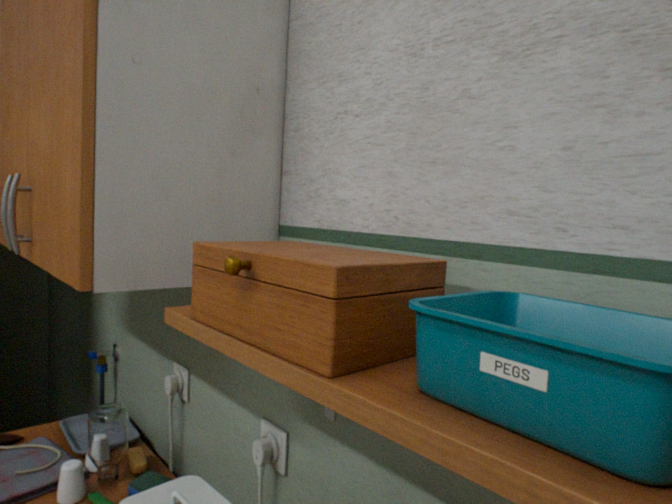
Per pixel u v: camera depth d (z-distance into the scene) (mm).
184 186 700
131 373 1405
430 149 586
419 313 379
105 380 1602
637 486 261
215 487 1022
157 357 1251
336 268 401
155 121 661
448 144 566
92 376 1721
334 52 714
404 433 339
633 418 259
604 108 437
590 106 446
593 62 444
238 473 947
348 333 418
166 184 681
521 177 499
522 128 497
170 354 1186
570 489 255
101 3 599
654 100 407
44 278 2270
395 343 466
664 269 404
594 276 446
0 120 1162
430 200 587
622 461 265
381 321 448
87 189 612
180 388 1108
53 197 726
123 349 1455
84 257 618
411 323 482
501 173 516
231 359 958
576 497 250
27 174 891
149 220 670
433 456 320
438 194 578
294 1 785
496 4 516
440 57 572
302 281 433
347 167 697
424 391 380
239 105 749
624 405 262
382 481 654
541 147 482
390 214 636
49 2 732
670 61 398
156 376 1259
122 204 642
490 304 467
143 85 645
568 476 268
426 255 593
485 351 331
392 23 628
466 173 549
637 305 420
